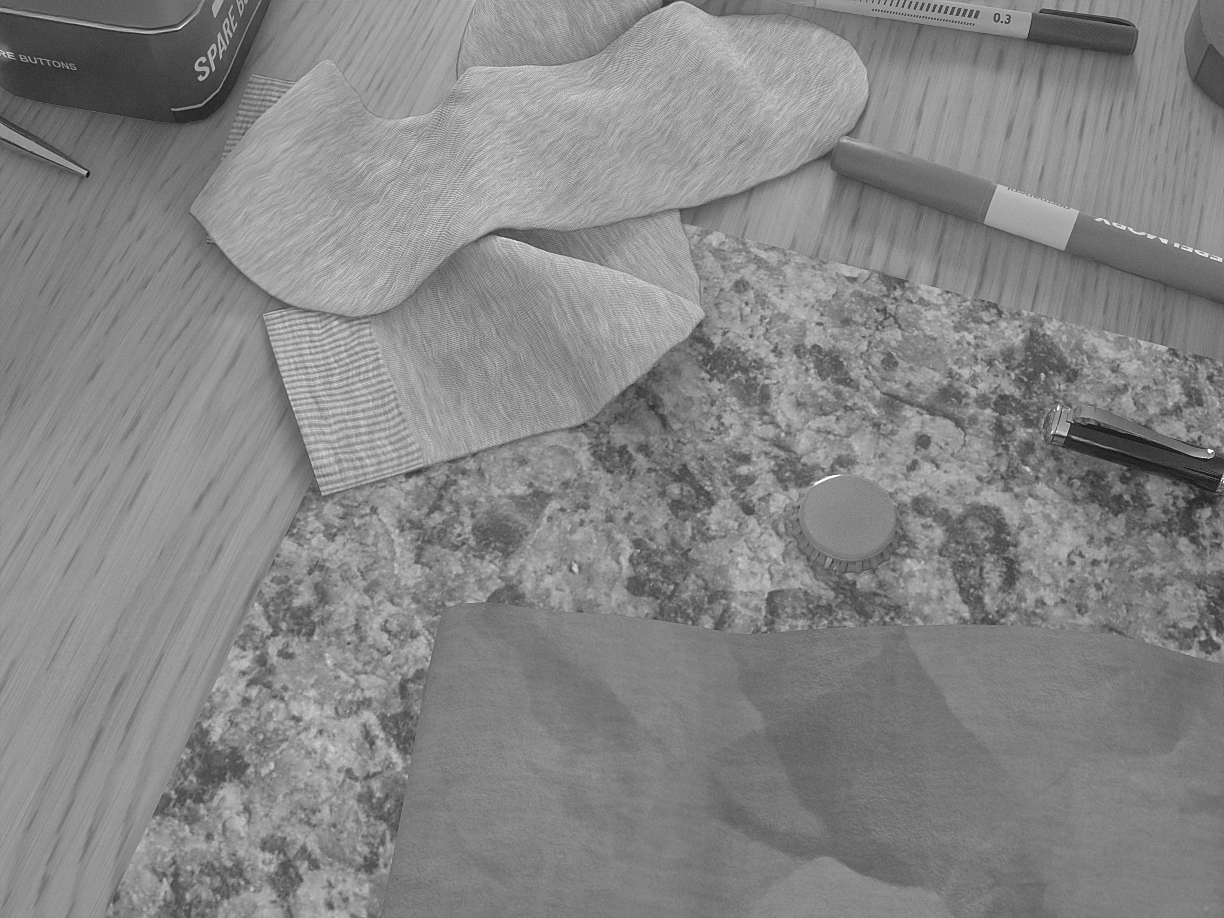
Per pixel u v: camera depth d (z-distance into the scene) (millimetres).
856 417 480
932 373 488
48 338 495
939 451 475
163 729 433
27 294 503
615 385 462
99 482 470
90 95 531
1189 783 410
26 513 465
